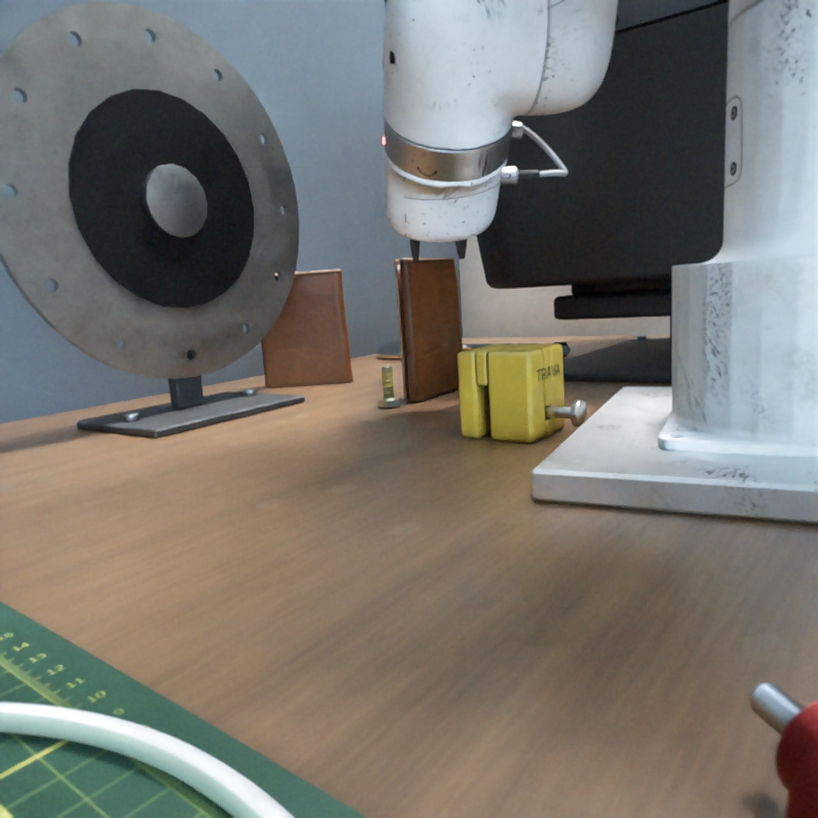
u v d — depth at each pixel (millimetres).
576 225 508
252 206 569
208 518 282
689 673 152
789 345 262
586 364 634
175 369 520
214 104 537
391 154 412
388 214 455
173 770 123
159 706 148
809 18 259
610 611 182
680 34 434
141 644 182
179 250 516
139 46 485
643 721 137
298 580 215
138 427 469
